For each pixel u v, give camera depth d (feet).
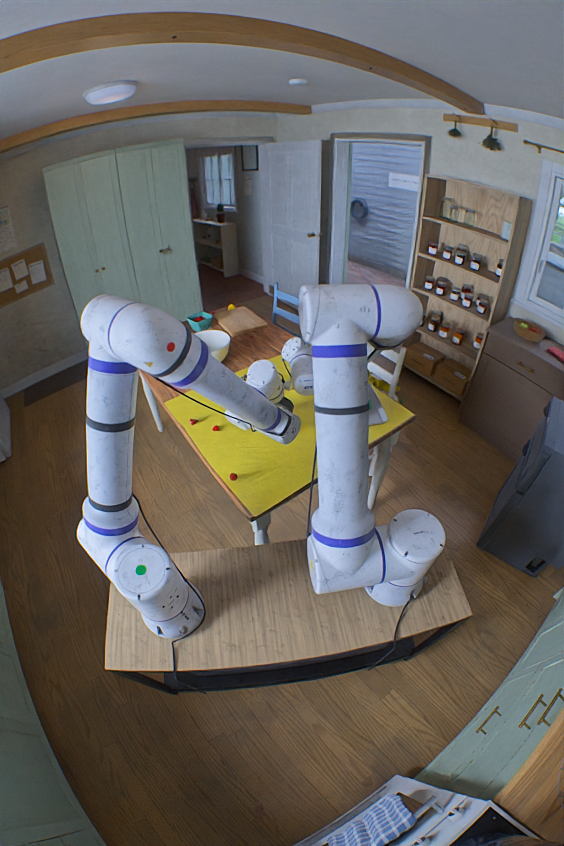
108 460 2.449
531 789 1.263
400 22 1.871
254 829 2.786
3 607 4.584
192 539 6.403
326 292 2.119
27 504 6.834
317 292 2.115
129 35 1.636
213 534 6.491
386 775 3.363
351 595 3.316
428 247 7.843
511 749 2.030
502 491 6.439
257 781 3.388
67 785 2.656
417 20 1.722
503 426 7.482
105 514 2.645
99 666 4.520
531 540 5.056
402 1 1.355
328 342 2.211
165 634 2.907
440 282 7.943
